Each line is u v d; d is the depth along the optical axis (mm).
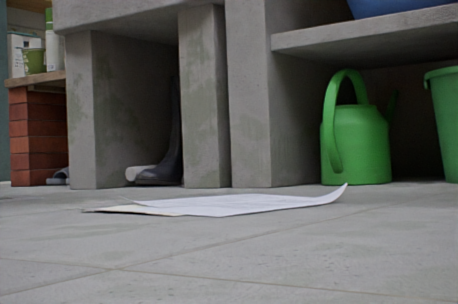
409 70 1856
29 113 2344
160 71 2085
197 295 347
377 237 555
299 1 1644
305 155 1634
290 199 1035
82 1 1783
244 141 1532
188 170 1633
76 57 1873
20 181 2363
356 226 646
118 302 338
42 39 4214
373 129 1474
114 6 1711
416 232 579
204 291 357
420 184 1404
